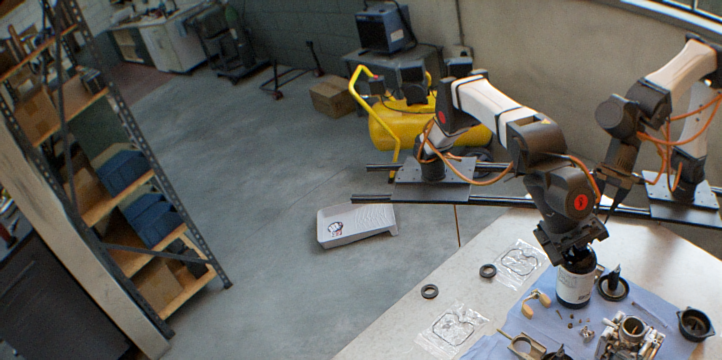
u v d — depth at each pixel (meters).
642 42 1.750
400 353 0.952
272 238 2.598
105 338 2.007
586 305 0.947
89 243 1.845
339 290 2.294
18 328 1.589
